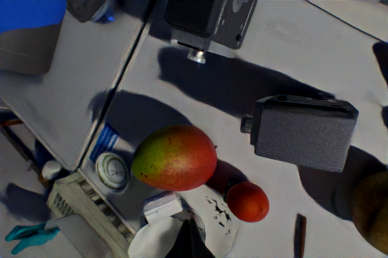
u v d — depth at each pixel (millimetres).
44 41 167
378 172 282
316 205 350
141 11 421
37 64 172
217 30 250
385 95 290
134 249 439
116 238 531
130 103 477
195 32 256
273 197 377
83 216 535
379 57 286
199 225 381
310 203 353
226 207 403
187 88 409
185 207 446
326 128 206
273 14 327
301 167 348
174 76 417
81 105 547
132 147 499
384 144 300
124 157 516
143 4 417
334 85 310
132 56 450
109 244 512
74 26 506
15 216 561
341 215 337
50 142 632
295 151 219
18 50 158
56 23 169
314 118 207
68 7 254
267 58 341
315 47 312
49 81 582
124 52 457
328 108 226
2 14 140
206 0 230
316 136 210
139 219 532
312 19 307
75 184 581
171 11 249
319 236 357
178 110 427
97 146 549
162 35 412
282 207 374
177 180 325
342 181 328
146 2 413
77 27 503
